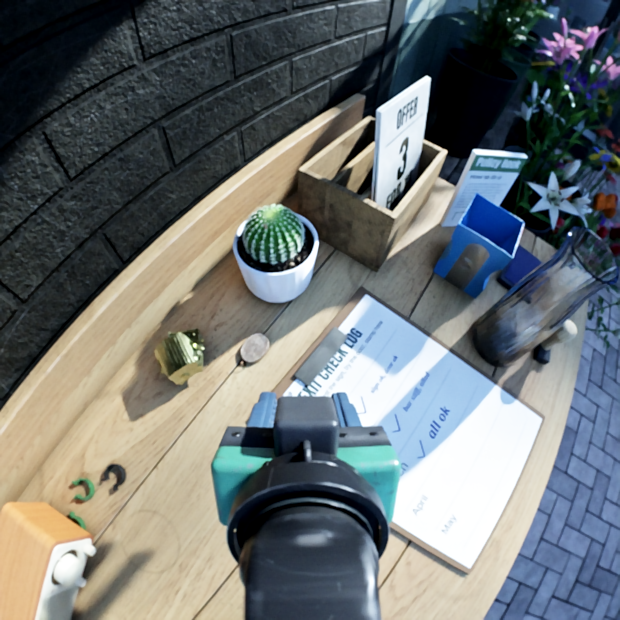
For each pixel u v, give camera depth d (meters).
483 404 0.366
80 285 0.283
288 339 0.400
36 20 0.117
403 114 0.335
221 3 0.228
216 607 0.242
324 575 0.064
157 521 0.282
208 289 0.427
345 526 0.082
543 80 0.859
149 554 0.262
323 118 0.478
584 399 1.281
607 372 1.355
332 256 0.466
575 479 1.095
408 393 0.370
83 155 0.216
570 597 0.816
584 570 0.872
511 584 0.881
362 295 0.432
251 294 0.428
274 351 0.391
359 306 0.423
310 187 0.406
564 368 0.399
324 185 0.389
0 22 0.097
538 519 1.013
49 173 0.196
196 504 0.297
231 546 0.092
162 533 0.276
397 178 0.414
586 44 0.423
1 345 0.218
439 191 0.556
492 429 0.351
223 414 0.350
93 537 0.253
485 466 0.328
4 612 0.138
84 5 0.137
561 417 0.363
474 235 0.367
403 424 0.352
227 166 0.392
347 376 0.377
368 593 0.059
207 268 0.430
